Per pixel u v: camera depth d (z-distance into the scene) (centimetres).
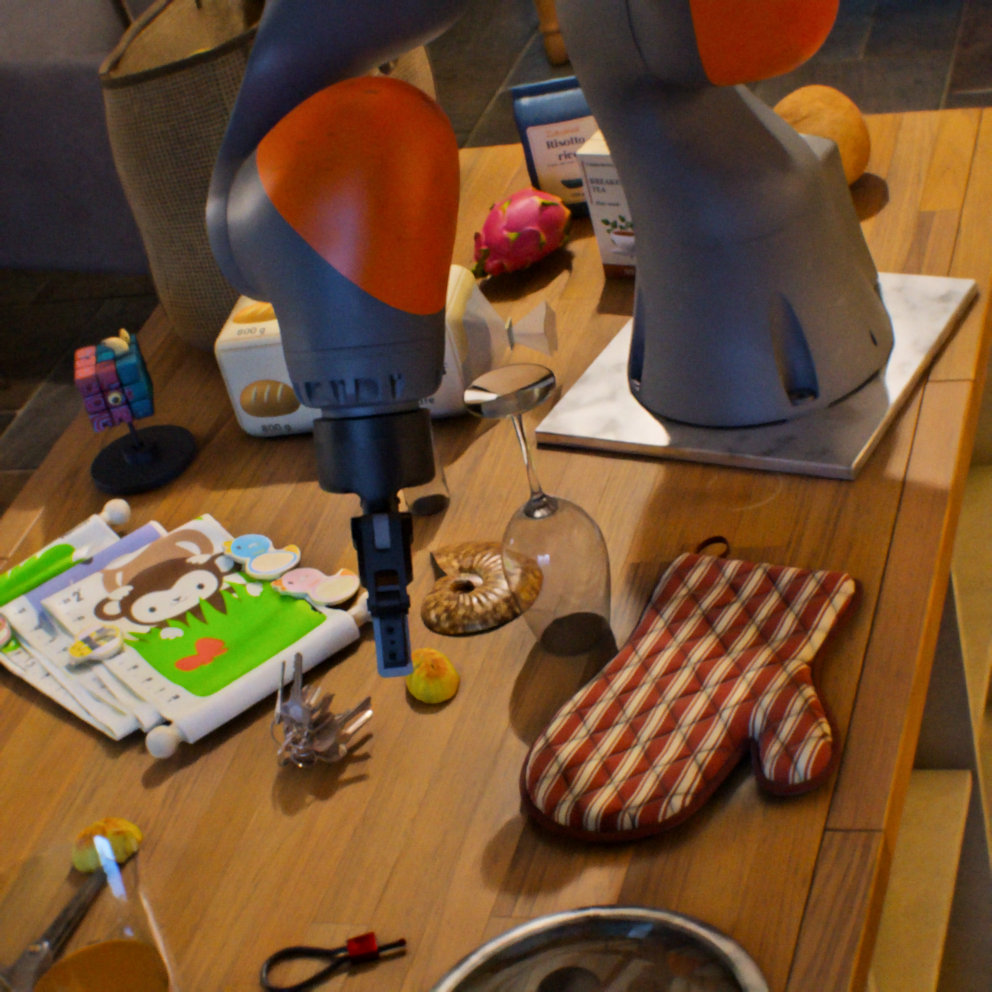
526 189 223.8
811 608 164.2
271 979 148.5
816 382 188.0
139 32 219.1
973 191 217.5
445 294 139.6
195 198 211.3
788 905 143.1
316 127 134.1
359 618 178.6
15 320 460.0
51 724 179.0
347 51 142.0
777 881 145.2
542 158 228.1
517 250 220.1
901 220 215.9
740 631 164.1
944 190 219.1
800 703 155.0
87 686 180.0
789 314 186.3
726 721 155.7
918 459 181.6
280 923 153.0
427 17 140.9
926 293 200.5
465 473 196.0
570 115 225.3
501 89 501.4
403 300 136.1
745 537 178.2
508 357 211.3
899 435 185.1
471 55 522.1
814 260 186.0
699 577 170.8
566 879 150.2
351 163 133.2
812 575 167.4
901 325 196.9
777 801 151.7
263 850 160.0
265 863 158.7
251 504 200.0
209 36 233.8
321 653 176.2
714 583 169.9
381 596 135.5
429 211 136.1
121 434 216.6
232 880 158.0
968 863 216.5
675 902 145.9
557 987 133.8
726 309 185.8
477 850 154.7
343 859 157.2
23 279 476.3
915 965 190.2
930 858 200.6
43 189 390.4
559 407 198.8
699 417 190.2
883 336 192.8
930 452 182.0
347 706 172.0
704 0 167.6
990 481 246.9
